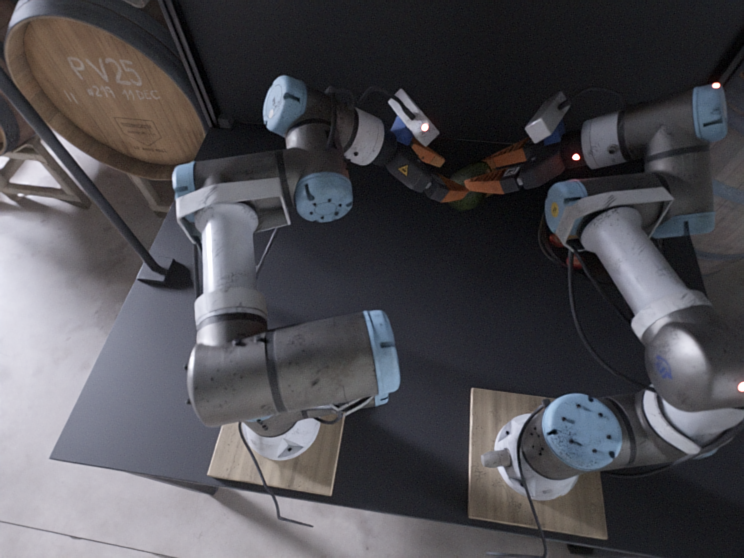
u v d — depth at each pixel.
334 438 0.729
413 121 0.550
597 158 0.551
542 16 0.835
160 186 2.014
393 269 0.913
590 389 0.774
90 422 0.764
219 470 0.708
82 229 1.894
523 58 0.909
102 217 1.927
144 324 0.860
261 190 0.439
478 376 0.791
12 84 0.548
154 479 1.029
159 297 0.891
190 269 0.924
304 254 0.937
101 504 1.339
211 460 0.727
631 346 0.813
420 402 0.769
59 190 1.893
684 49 0.849
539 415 0.587
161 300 0.887
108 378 0.805
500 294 0.876
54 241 1.864
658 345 0.375
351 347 0.356
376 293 0.884
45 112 1.379
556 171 0.579
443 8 0.848
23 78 1.285
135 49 1.106
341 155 0.473
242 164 0.449
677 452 0.522
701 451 0.481
